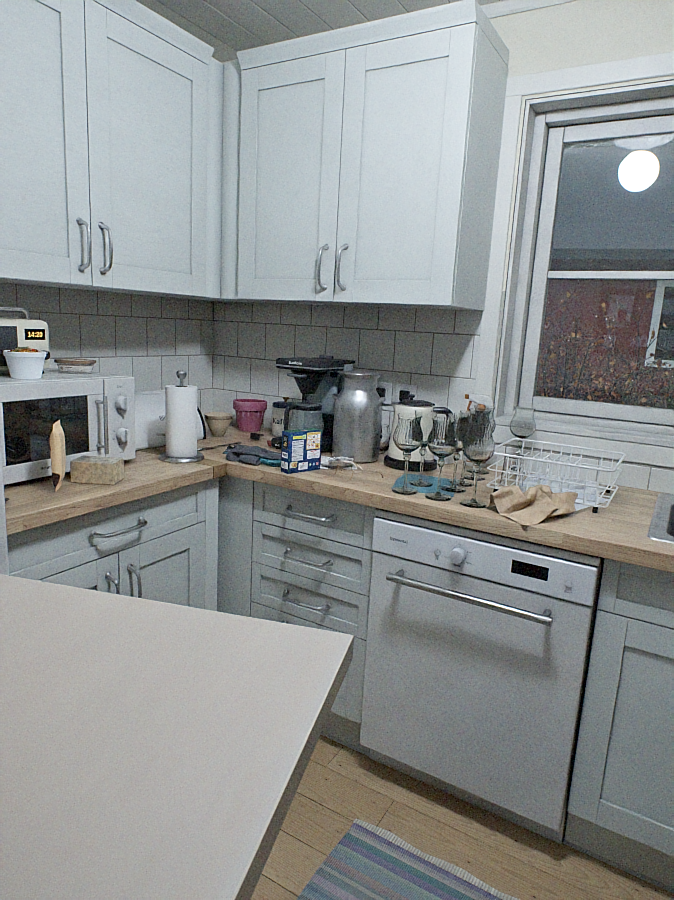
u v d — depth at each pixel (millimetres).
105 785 383
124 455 1853
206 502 1946
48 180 1613
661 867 1540
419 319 2209
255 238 2129
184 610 616
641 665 1439
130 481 1683
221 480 2031
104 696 471
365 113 1853
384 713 1795
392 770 1906
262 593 2018
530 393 2186
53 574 1501
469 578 1593
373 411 2026
